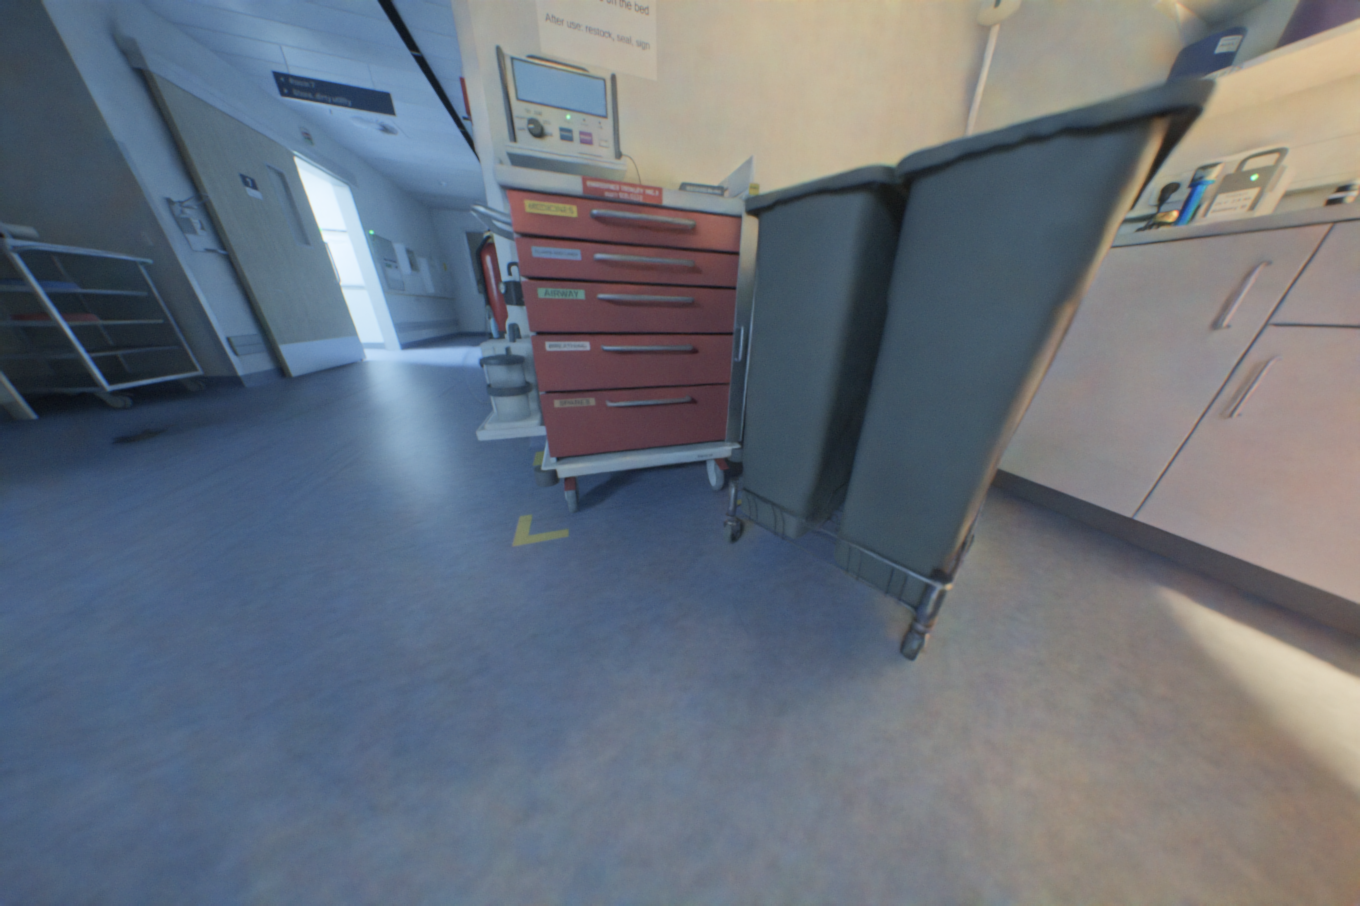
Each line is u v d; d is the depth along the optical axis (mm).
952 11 1499
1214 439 841
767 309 697
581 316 874
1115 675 647
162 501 1134
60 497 1143
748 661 657
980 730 556
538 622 729
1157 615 783
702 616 752
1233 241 790
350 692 589
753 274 964
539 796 469
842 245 563
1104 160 355
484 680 613
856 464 661
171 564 865
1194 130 1115
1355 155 869
